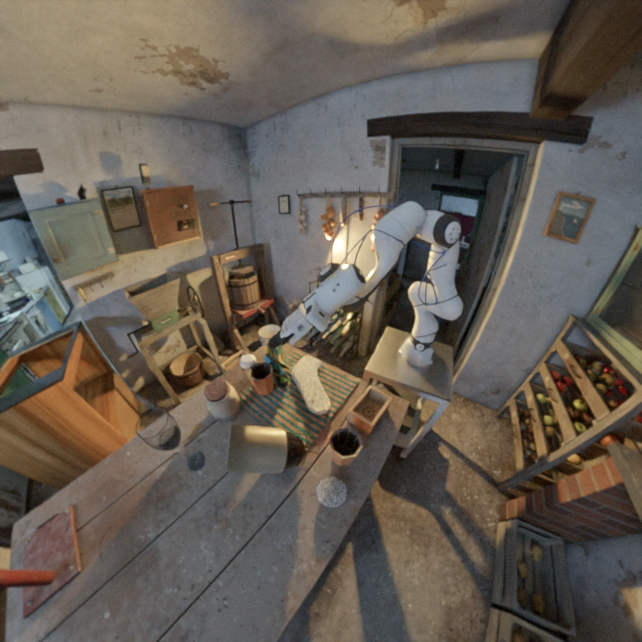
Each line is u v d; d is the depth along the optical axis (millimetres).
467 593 427
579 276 645
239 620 160
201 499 342
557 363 870
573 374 607
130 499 302
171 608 155
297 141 1322
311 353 2080
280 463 371
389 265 575
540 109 417
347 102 963
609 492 268
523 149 612
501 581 401
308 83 863
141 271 1314
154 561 212
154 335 1232
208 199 1570
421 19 353
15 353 600
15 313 1299
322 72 752
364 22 407
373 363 917
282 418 557
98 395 968
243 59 601
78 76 374
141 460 392
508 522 582
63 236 668
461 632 313
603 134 333
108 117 689
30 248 2743
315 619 428
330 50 577
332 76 789
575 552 355
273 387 660
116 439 757
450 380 789
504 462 930
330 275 549
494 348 1155
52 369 826
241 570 231
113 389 1034
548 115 426
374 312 1754
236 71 683
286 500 362
